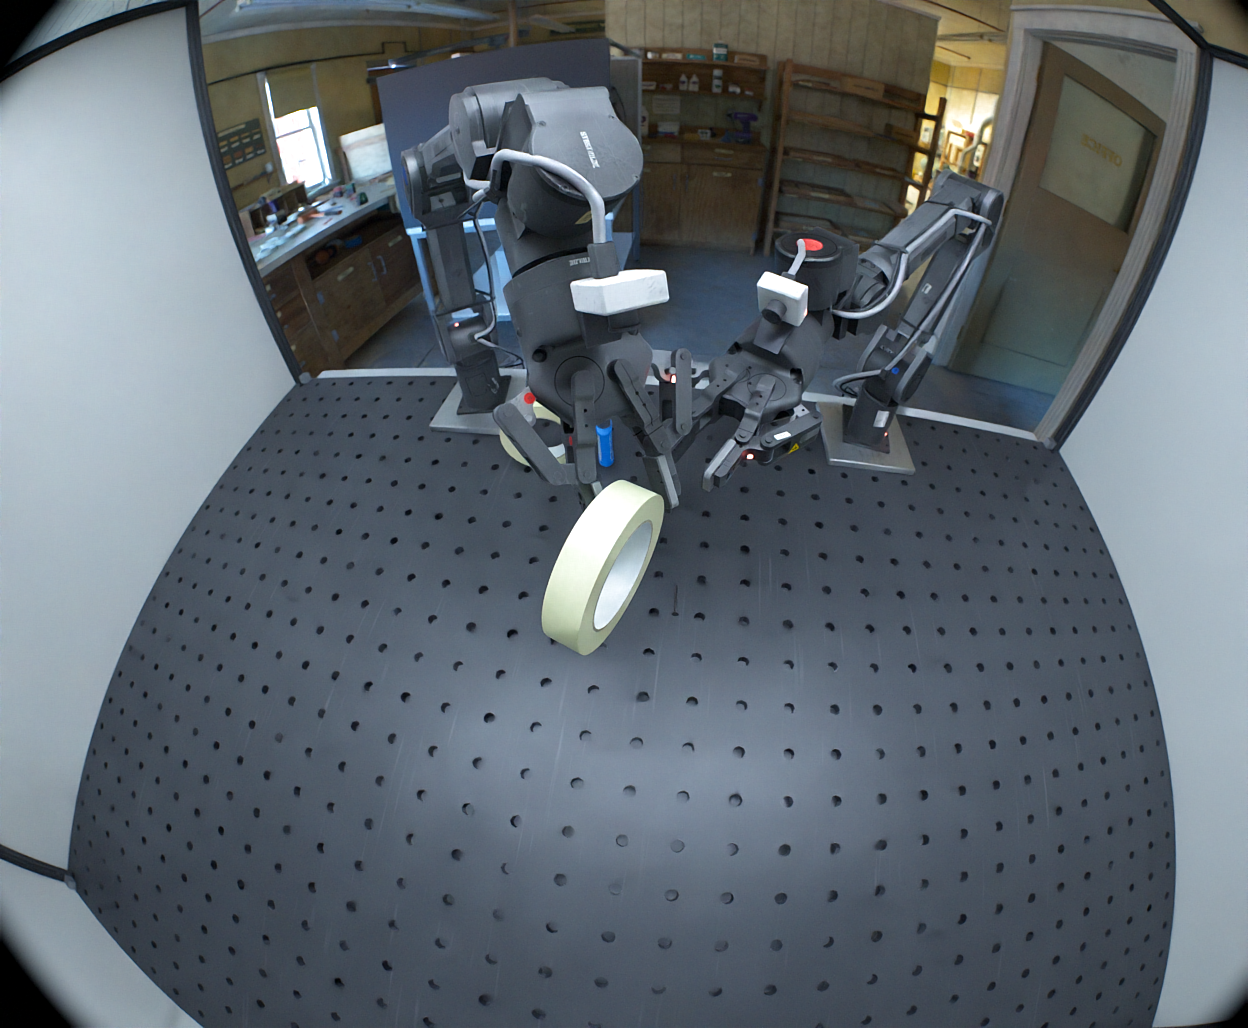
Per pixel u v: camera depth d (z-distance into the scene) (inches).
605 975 10.99
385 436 28.47
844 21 79.28
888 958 10.60
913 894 12.27
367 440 28.26
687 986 10.70
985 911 11.03
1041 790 14.06
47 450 10.90
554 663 19.21
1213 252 10.32
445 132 10.94
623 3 83.51
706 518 24.32
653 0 82.35
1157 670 16.06
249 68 88.73
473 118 7.91
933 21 70.39
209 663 17.40
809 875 13.40
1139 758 13.57
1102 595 20.43
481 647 19.54
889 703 17.79
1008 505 25.12
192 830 11.52
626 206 122.16
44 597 10.64
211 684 16.68
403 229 92.54
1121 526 21.47
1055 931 9.21
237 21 59.97
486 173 9.52
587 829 14.81
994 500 25.37
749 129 102.76
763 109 108.11
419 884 12.71
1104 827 11.85
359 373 33.86
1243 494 10.92
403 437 28.37
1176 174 20.11
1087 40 22.18
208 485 25.06
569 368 10.80
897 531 23.81
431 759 16.15
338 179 178.42
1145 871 9.21
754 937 11.93
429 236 19.81
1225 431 12.21
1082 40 23.25
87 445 14.01
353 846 13.25
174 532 21.95
